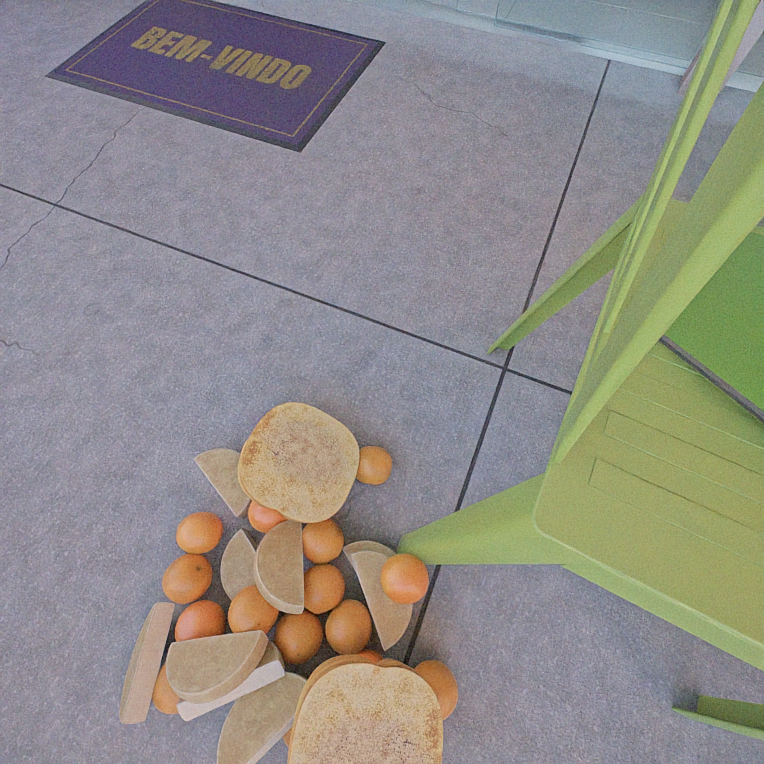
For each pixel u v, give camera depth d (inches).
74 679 23.81
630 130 45.07
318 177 41.75
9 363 32.58
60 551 26.72
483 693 23.58
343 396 31.43
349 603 23.80
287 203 40.17
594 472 11.66
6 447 29.66
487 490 28.45
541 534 11.05
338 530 25.54
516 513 12.19
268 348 33.21
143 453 29.50
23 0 56.74
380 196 40.61
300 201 40.29
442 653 24.40
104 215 39.43
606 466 11.73
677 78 49.25
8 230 38.59
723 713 21.44
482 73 49.57
